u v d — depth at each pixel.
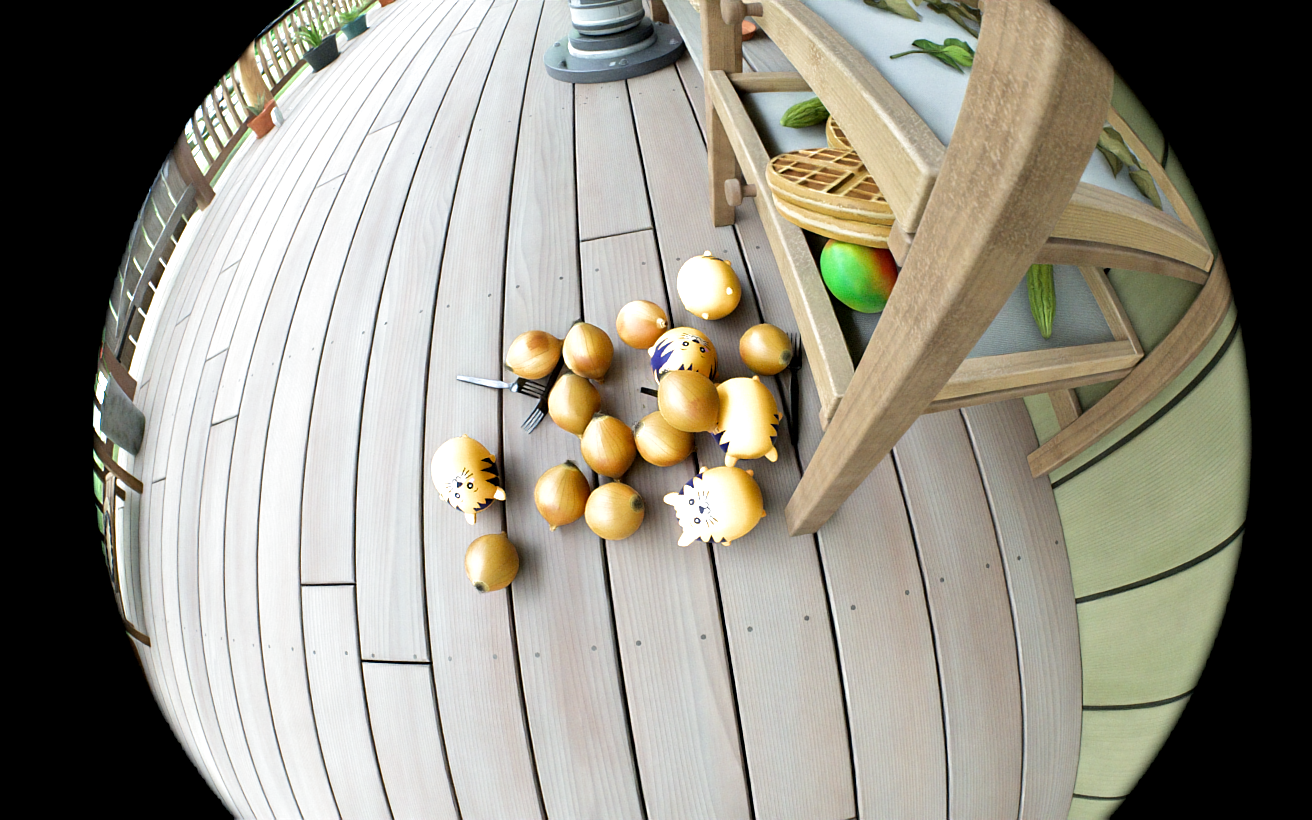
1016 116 0.105
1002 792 0.493
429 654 0.653
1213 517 0.269
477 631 0.661
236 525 0.747
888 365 0.272
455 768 0.583
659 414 0.683
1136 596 0.436
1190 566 0.317
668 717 0.604
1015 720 0.540
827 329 0.400
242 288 1.013
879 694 0.590
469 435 0.772
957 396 0.412
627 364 0.794
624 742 0.594
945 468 0.695
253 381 0.873
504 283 0.890
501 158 1.032
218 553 0.727
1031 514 0.654
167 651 0.631
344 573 0.702
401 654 0.651
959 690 0.575
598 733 0.601
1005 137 0.116
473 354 0.827
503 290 0.880
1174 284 0.309
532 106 1.116
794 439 0.726
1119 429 0.484
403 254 0.943
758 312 0.816
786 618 0.641
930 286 0.204
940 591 0.631
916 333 0.229
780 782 0.557
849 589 0.647
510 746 0.597
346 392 0.827
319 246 1.008
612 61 1.105
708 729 0.594
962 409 0.728
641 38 1.092
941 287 0.194
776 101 0.580
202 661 0.634
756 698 0.605
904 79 0.260
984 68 0.107
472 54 1.350
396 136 1.162
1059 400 0.588
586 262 0.878
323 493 0.756
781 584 0.659
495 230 0.935
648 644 0.642
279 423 0.821
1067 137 0.099
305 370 0.861
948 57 0.272
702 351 0.688
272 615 0.677
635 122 1.071
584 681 0.629
